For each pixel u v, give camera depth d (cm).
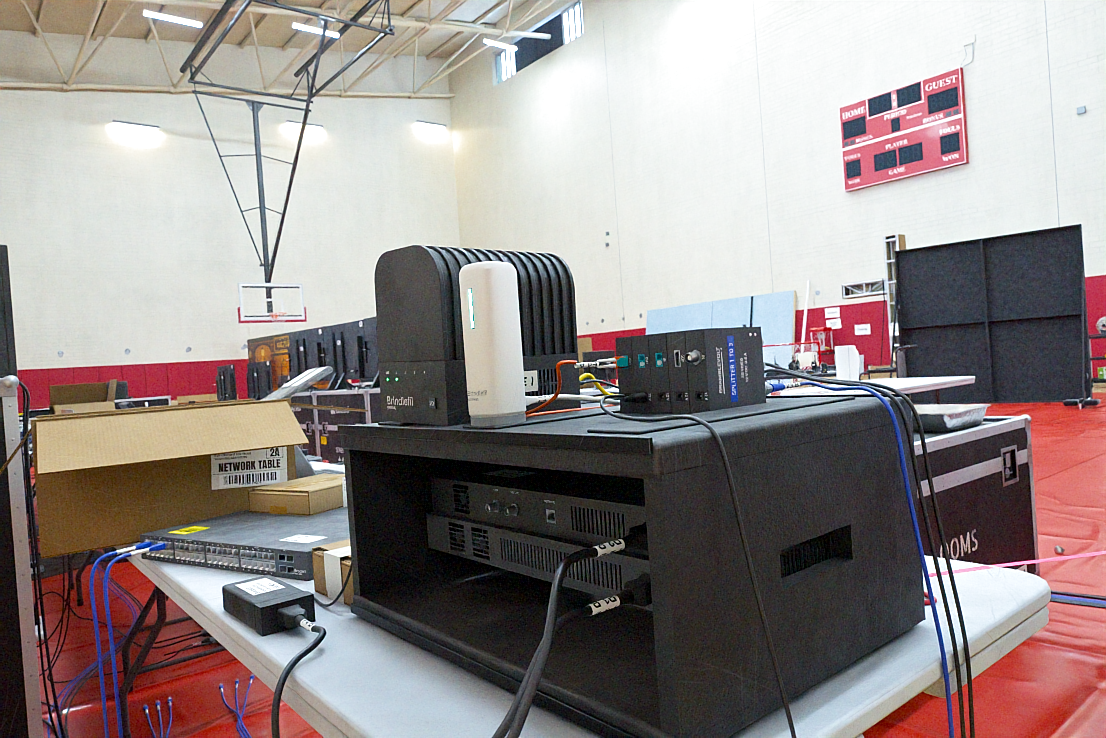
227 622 94.5
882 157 1616.3
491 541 83.5
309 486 146.4
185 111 2348.2
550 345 91.0
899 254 1185.5
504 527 82.7
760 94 1860.1
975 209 1492.7
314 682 73.0
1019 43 1415.1
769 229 1864.0
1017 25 1415.8
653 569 52.9
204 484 155.0
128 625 335.0
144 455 137.1
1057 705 205.1
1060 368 1052.8
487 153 2784.6
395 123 2808.2
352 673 74.6
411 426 83.8
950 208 1529.3
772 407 70.3
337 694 69.9
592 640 71.3
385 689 70.2
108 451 136.0
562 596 85.5
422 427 81.0
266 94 2203.9
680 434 54.9
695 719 53.0
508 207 2703.7
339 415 682.9
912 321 1178.3
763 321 1869.0
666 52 2086.3
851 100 1678.5
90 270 2171.0
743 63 1893.0
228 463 157.6
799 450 62.5
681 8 2035.8
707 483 54.8
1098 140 1328.9
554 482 83.5
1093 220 1341.9
